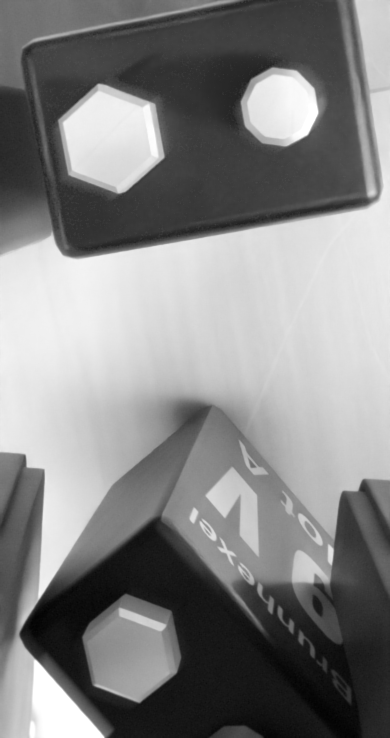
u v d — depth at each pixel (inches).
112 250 3.90
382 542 4.37
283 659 4.05
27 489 4.61
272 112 3.58
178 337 5.68
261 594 4.27
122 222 3.85
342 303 5.57
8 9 5.51
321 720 4.06
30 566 4.57
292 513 5.41
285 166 3.76
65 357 5.76
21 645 4.43
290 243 5.55
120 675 3.94
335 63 3.69
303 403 5.67
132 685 3.94
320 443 5.69
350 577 4.63
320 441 5.69
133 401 5.76
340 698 4.20
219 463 4.98
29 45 3.80
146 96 3.77
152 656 3.91
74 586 4.10
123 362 5.73
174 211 3.82
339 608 4.82
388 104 5.40
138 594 4.05
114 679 3.94
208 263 5.61
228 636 4.04
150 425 5.77
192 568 4.02
